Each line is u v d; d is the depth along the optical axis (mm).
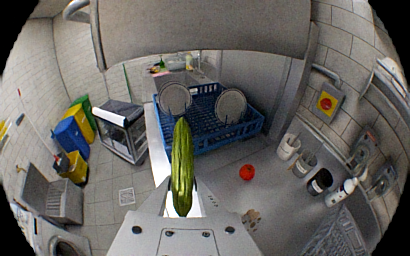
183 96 734
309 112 450
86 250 473
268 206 371
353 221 140
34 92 537
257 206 376
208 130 653
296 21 212
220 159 542
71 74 1331
